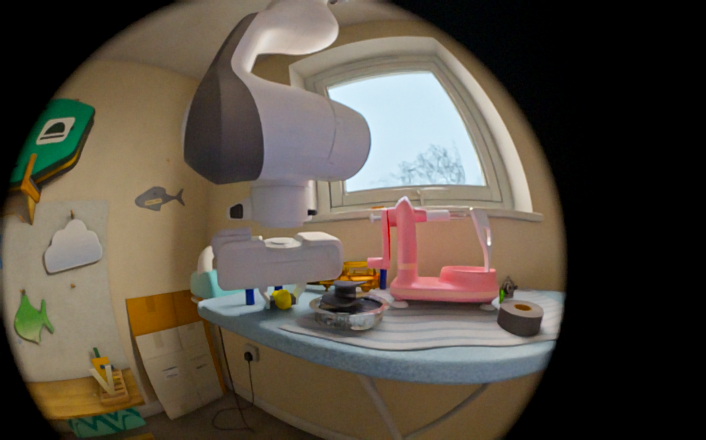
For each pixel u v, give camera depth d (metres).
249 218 0.249
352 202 0.709
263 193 0.220
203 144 0.096
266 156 0.117
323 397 0.664
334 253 0.286
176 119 0.809
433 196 0.501
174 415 0.710
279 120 0.099
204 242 1.091
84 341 0.456
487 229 0.168
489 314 0.145
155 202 0.817
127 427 0.460
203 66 0.693
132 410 0.551
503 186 0.273
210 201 1.066
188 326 0.952
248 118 0.090
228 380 1.106
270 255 0.267
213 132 0.089
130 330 0.703
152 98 0.622
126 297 0.704
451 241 0.376
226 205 0.962
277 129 0.102
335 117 0.113
